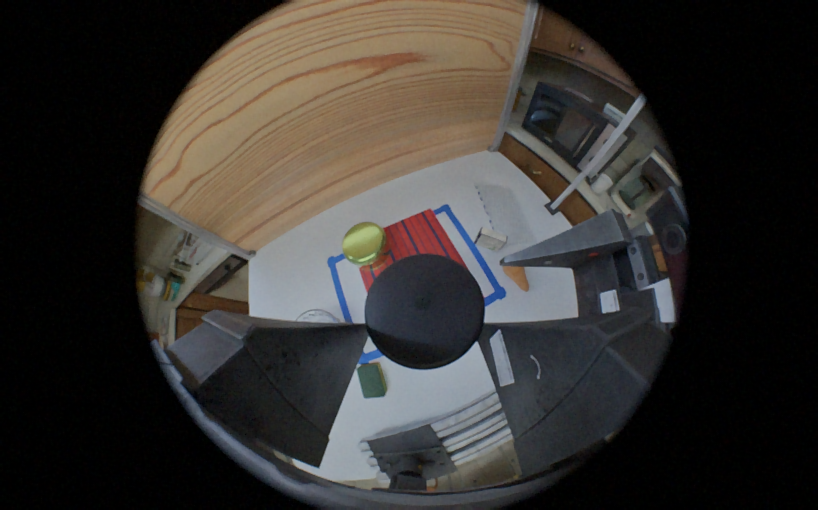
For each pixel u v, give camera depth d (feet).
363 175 1.863
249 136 0.834
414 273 0.363
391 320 0.304
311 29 0.433
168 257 1.976
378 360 1.257
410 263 0.381
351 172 1.744
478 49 0.874
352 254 1.424
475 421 0.850
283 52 0.482
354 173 1.776
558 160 1.948
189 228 0.903
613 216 0.198
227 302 2.796
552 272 1.406
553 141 1.935
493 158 2.196
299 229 1.959
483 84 1.256
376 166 1.832
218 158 0.774
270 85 0.628
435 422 0.934
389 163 1.875
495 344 0.225
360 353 0.286
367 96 1.077
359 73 0.870
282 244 1.892
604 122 1.007
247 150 0.911
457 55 0.918
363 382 1.092
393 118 1.372
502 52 0.905
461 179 2.033
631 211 1.277
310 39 0.493
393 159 1.846
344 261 1.692
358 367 1.152
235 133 0.735
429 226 1.762
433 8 0.500
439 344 0.263
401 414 1.025
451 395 1.069
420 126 1.569
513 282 1.426
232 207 1.206
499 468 1.813
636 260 0.175
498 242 1.407
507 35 0.723
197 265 1.828
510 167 2.091
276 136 0.983
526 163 2.567
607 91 1.092
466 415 0.884
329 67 0.735
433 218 1.801
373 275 1.591
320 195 1.799
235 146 0.812
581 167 1.706
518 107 2.936
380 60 0.827
